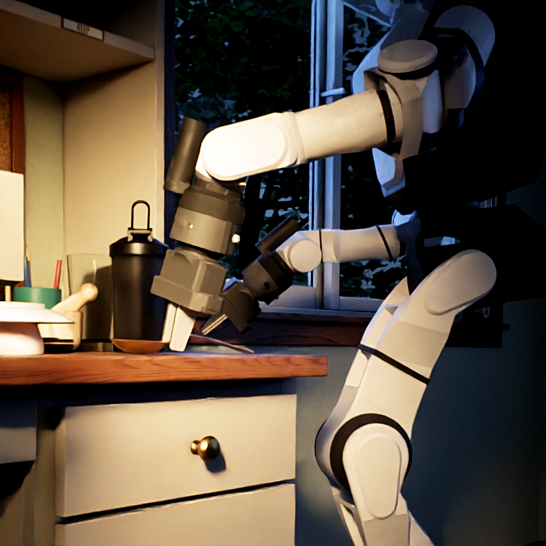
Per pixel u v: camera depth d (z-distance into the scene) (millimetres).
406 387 1578
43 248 1662
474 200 1594
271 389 1328
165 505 1158
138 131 1553
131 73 1561
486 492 3000
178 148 1187
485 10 1310
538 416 3283
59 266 1490
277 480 1313
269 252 1861
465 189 1547
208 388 1228
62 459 1032
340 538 2390
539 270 1610
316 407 2293
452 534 2838
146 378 1064
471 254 1551
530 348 3215
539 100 1554
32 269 1645
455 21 1276
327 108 1180
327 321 2260
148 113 1537
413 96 1167
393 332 1550
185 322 1224
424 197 1547
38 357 953
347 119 1170
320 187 2493
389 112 1172
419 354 1572
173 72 1868
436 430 2745
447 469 2802
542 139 1558
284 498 1326
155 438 1131
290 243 1850
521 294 1633
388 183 1615
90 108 1632
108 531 1079
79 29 1404
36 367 949
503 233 1587
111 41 1453
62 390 1048
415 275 1624
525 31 1353
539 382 3280
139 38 1546
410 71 1164
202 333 1959
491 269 1559
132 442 1103
